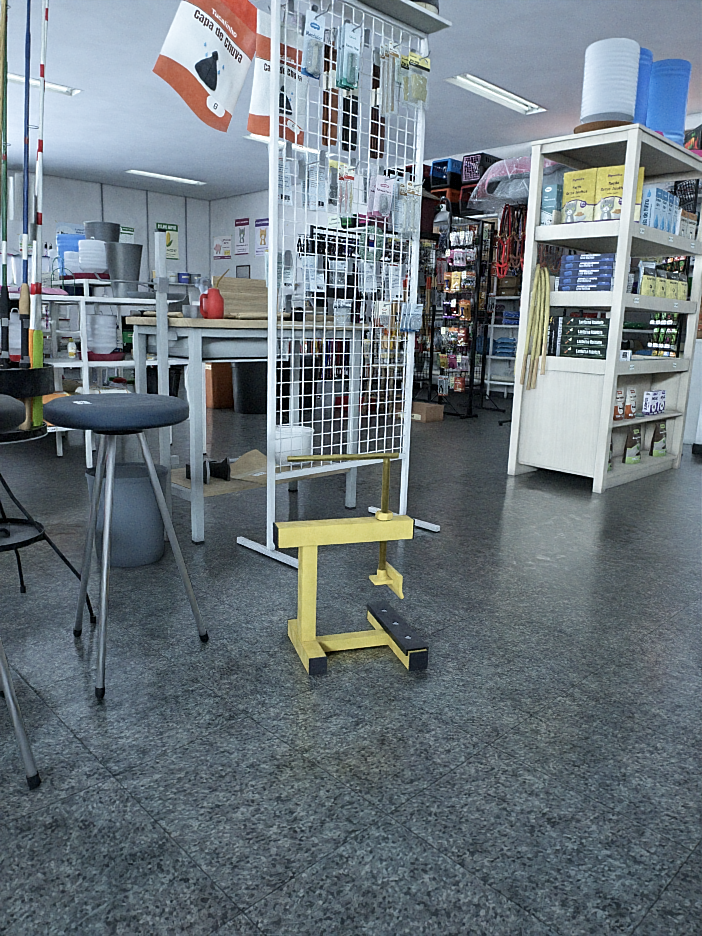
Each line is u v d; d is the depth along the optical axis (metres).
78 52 5.480
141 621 1.960
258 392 6.265
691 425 5.397
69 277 4.653
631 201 3.364
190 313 2.634
